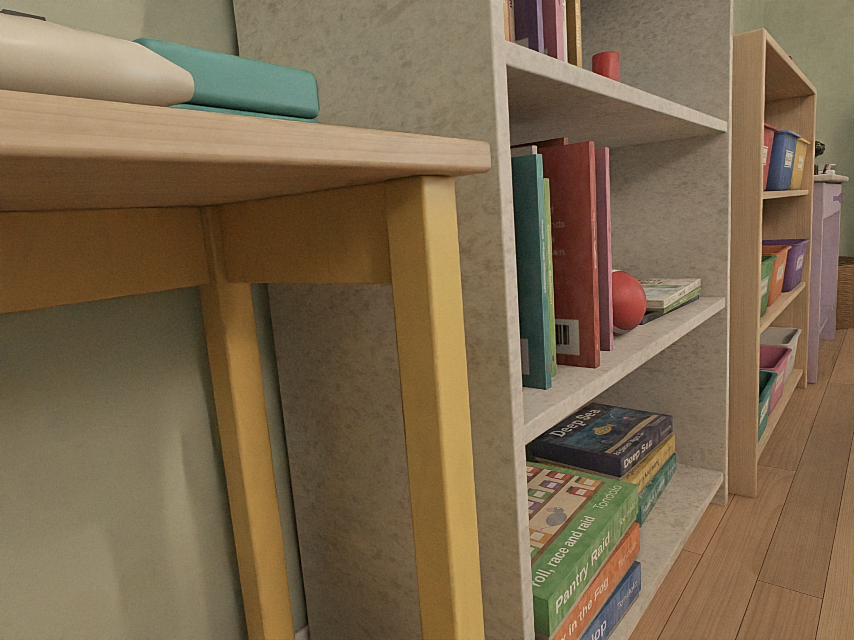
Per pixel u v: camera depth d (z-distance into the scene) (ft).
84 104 0.618
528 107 2.000
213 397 1.966
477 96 1.384
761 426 3.963
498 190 1.394
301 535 2.182
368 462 1.867
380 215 1.292
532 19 1.891
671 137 3.245
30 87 0.616
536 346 1.850
